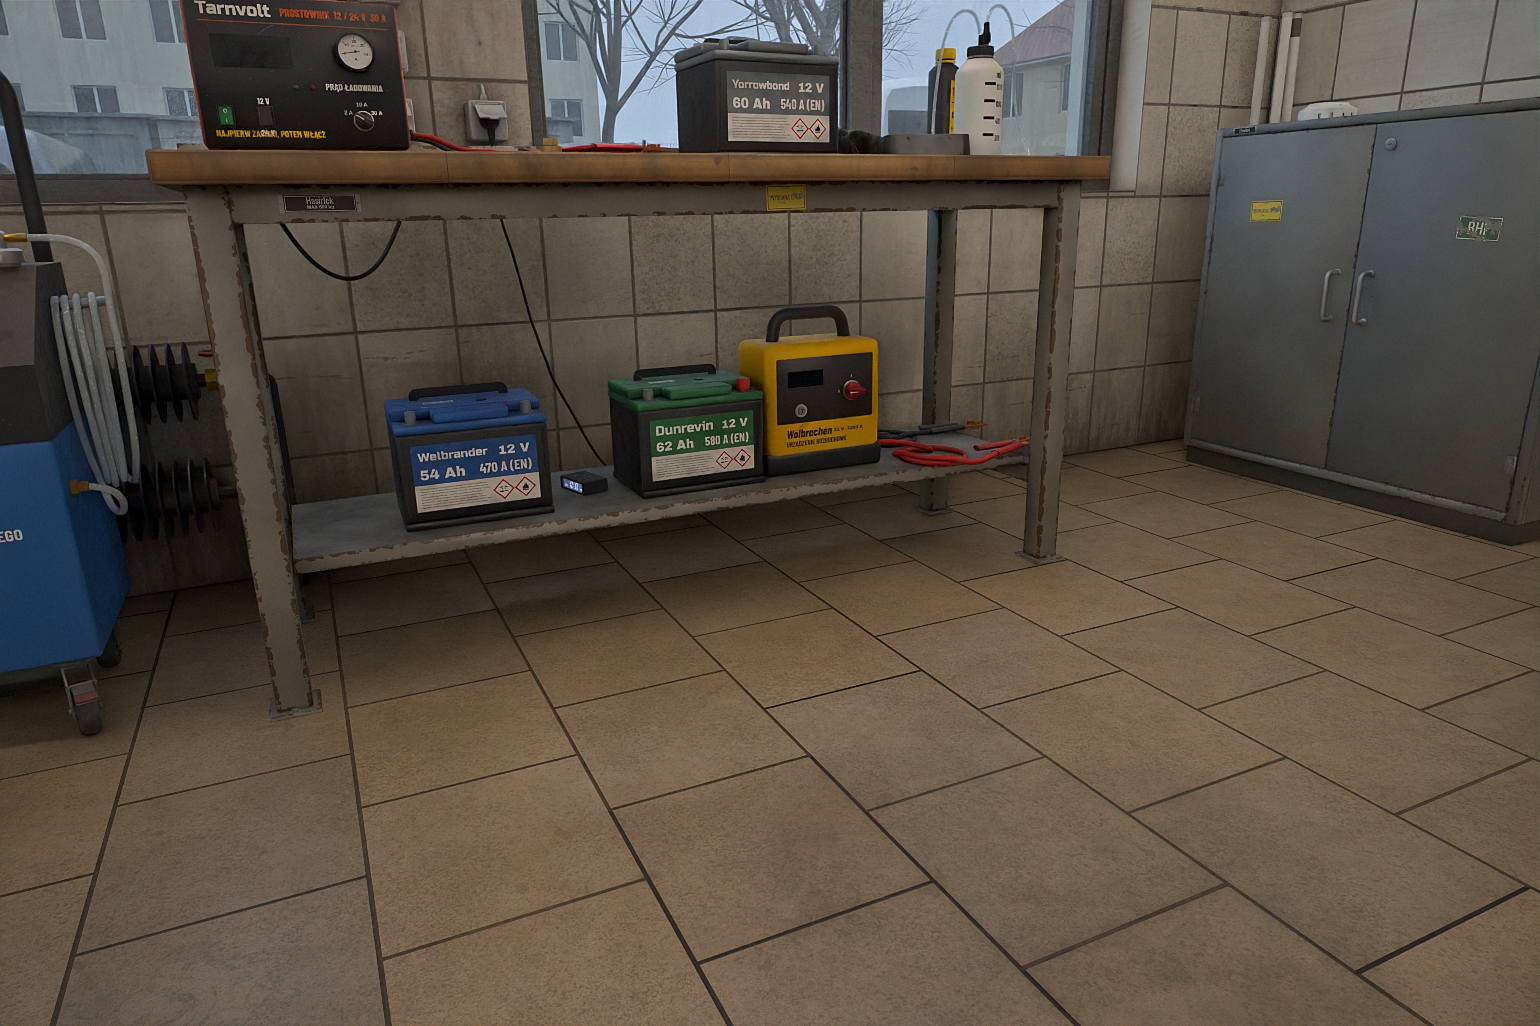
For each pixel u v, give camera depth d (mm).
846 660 1625
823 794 1253
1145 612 1793
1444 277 2127
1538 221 1953
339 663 1654
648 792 1265
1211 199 2630
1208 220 2647
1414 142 2144
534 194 1445
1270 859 1112
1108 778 1276
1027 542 2076
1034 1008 912
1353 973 946
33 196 1525
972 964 967
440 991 946
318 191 1326
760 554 2138
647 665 1622
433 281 2056
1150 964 962
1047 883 1080
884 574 2006
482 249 2082
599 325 2231
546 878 1104
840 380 1888
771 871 1109
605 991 942
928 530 2275
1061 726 1406
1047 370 1945
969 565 2047
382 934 1023
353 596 1945
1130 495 2518
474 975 965
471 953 994
